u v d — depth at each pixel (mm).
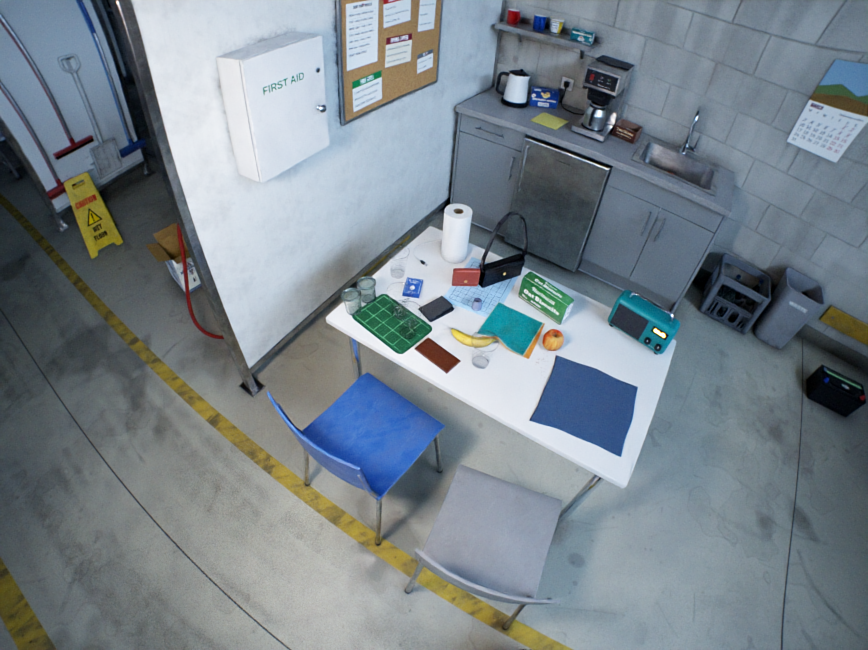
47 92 2558
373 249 2730
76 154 2995
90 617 1435
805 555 1750
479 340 1595
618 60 2374
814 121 1983
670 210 2367
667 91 2413
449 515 1511
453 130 2873
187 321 2579
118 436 2027
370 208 2493
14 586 1476
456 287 1813
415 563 1777
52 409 2070
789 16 1783
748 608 1600
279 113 1432
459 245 1844
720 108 2278
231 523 1818
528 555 1421
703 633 1542
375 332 1635
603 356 1623
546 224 2886
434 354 1579
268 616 1566
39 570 1524
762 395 2430
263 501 1906
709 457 2147
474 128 2765
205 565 1673
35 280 2749
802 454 2144
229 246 1728
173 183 1352
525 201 2865
